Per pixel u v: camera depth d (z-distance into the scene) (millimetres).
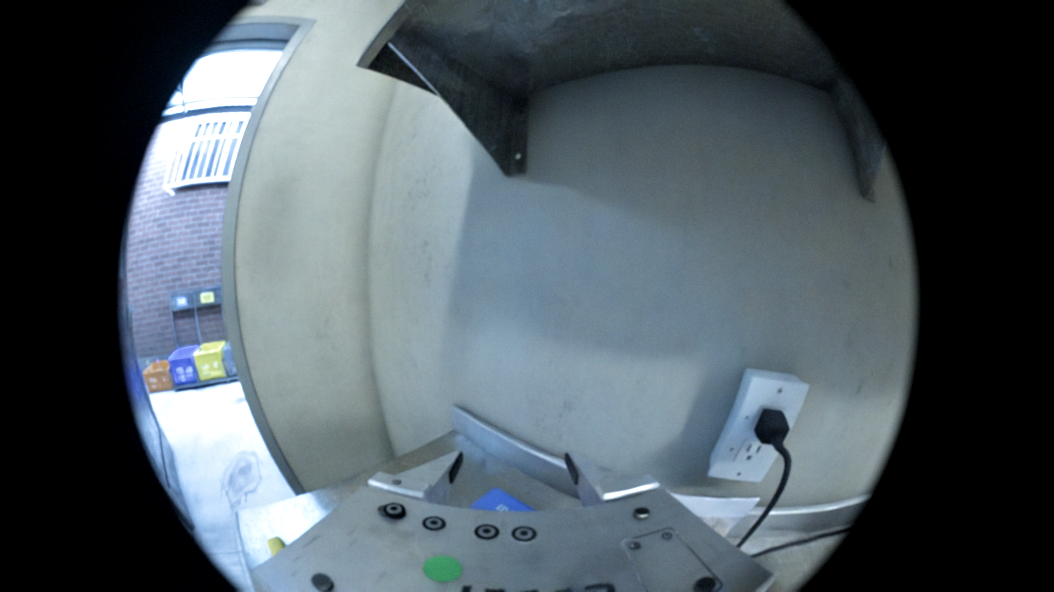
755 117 110
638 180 214
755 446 123
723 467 143
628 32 120
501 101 268
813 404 97
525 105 278
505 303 342
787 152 98
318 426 566
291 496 536
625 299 241
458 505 251
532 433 336
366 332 731
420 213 461
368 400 743
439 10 102
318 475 527
